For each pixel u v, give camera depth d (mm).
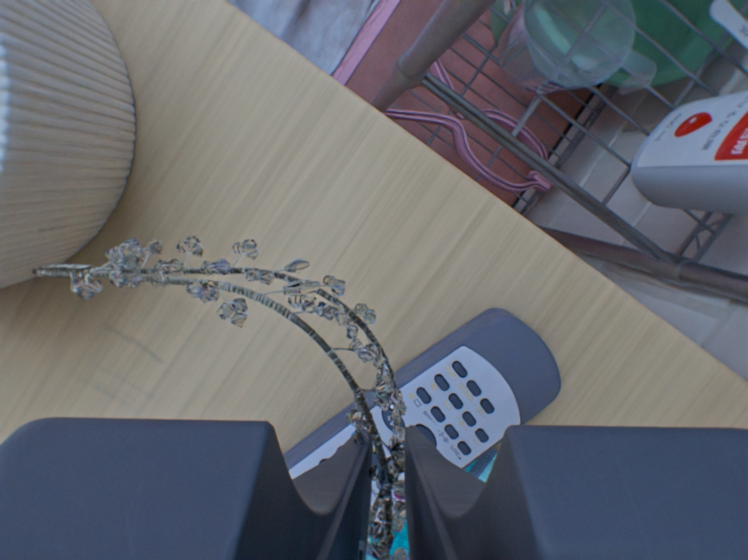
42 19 172
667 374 290
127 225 254
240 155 253
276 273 159
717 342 428
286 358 271
